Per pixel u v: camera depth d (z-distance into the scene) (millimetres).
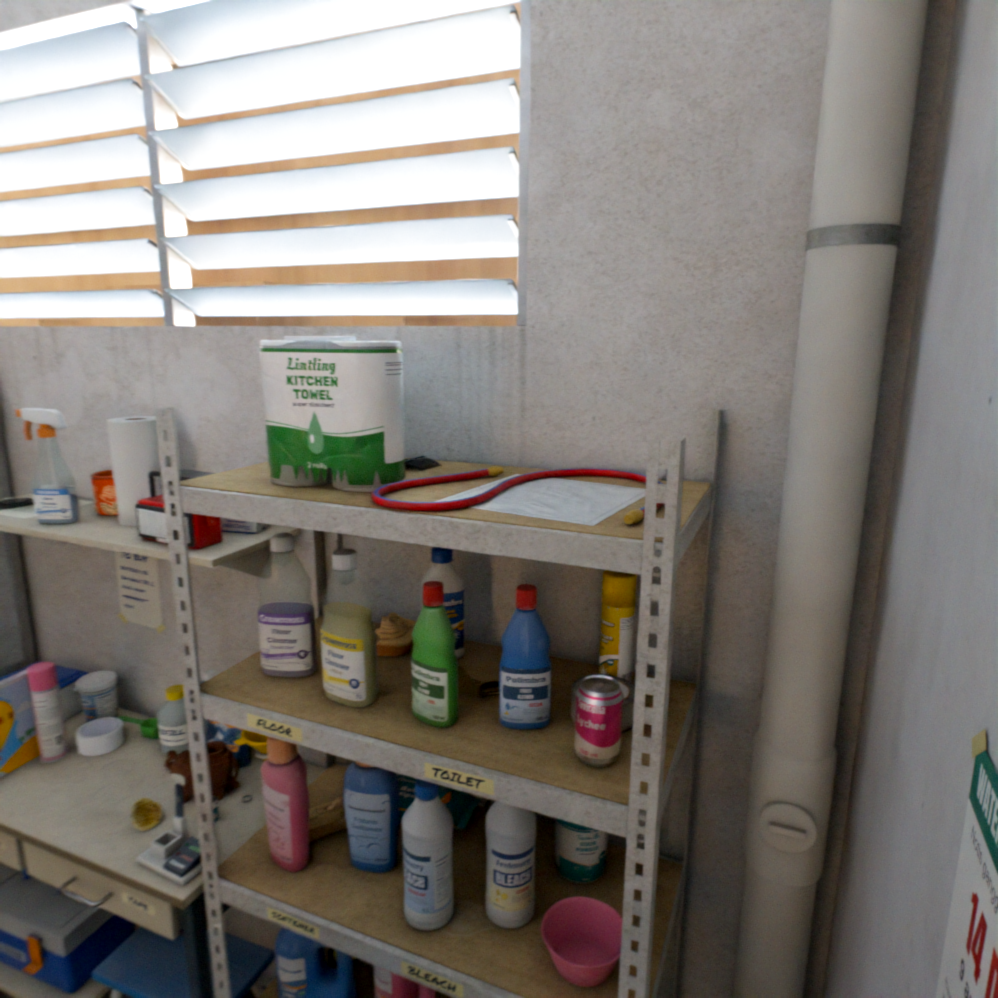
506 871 1147
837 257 916
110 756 1697
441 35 1246
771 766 1090
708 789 1298
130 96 1558
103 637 1908
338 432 1054
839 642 1029
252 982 1566
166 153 1564
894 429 1059
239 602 1678
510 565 1367
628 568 838
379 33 1268
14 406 1859
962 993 467
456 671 1084
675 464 788
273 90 1455
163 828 1451
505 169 1267
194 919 1327
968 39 807
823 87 920
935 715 629
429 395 1361
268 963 1615
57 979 1651
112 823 1465
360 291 1413
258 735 1571
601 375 1219
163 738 1694
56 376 1770
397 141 1391
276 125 1414
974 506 569
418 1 1297
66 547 1893
